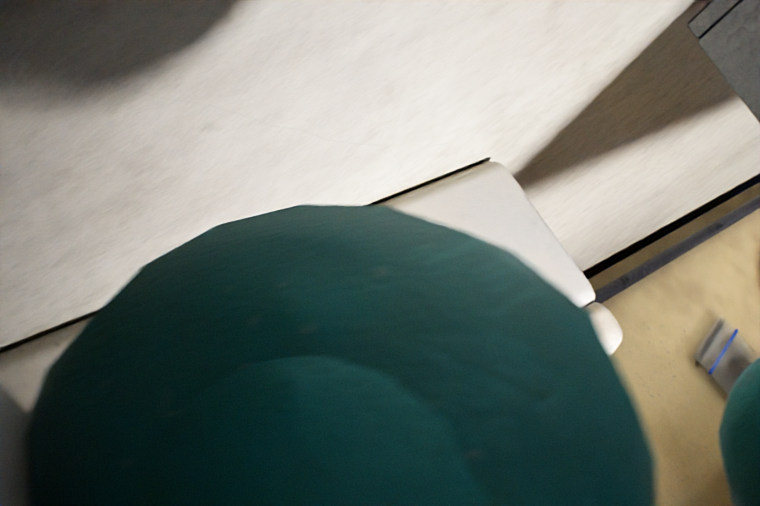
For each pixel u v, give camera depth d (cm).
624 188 42.0
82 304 18.0
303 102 16.3
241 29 13.2
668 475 53.9
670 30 25.5
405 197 23.5
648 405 55.6
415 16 16.0
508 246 24.2
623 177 39.6
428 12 16.2
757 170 68.7
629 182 41.5
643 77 28.0
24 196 13.6
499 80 21.0
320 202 21.0
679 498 53.5
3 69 10.9
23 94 11.6
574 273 24.8
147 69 12.7
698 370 58.8
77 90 12.2
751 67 24.1
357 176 20.9
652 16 23.5
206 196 17.2
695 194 58.8
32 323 17.4
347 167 20.1
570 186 34.9
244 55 13.9
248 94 14.9
